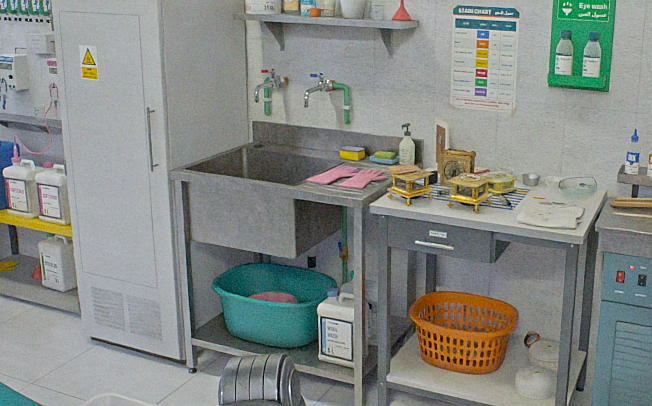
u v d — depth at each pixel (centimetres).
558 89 308.1
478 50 316.2
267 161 346.9
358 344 294.6
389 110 336.7
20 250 442.2
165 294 325.7
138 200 319.4
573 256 258.8
